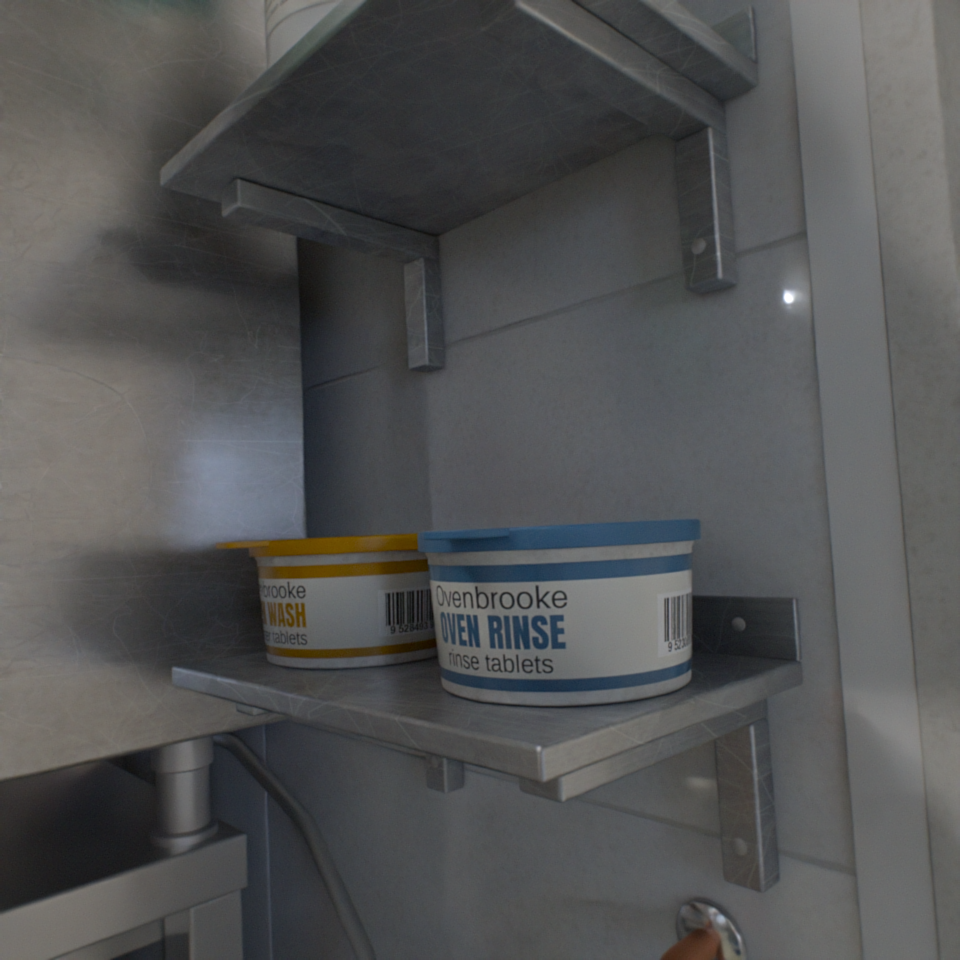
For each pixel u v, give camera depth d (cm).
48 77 49.0
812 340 37.8
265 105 39.3
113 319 50.6
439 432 57.7
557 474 49.4
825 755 37.1
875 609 35.4
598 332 47.1
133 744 49.3
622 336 45.9
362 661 41.7
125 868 52.8
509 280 52.6
